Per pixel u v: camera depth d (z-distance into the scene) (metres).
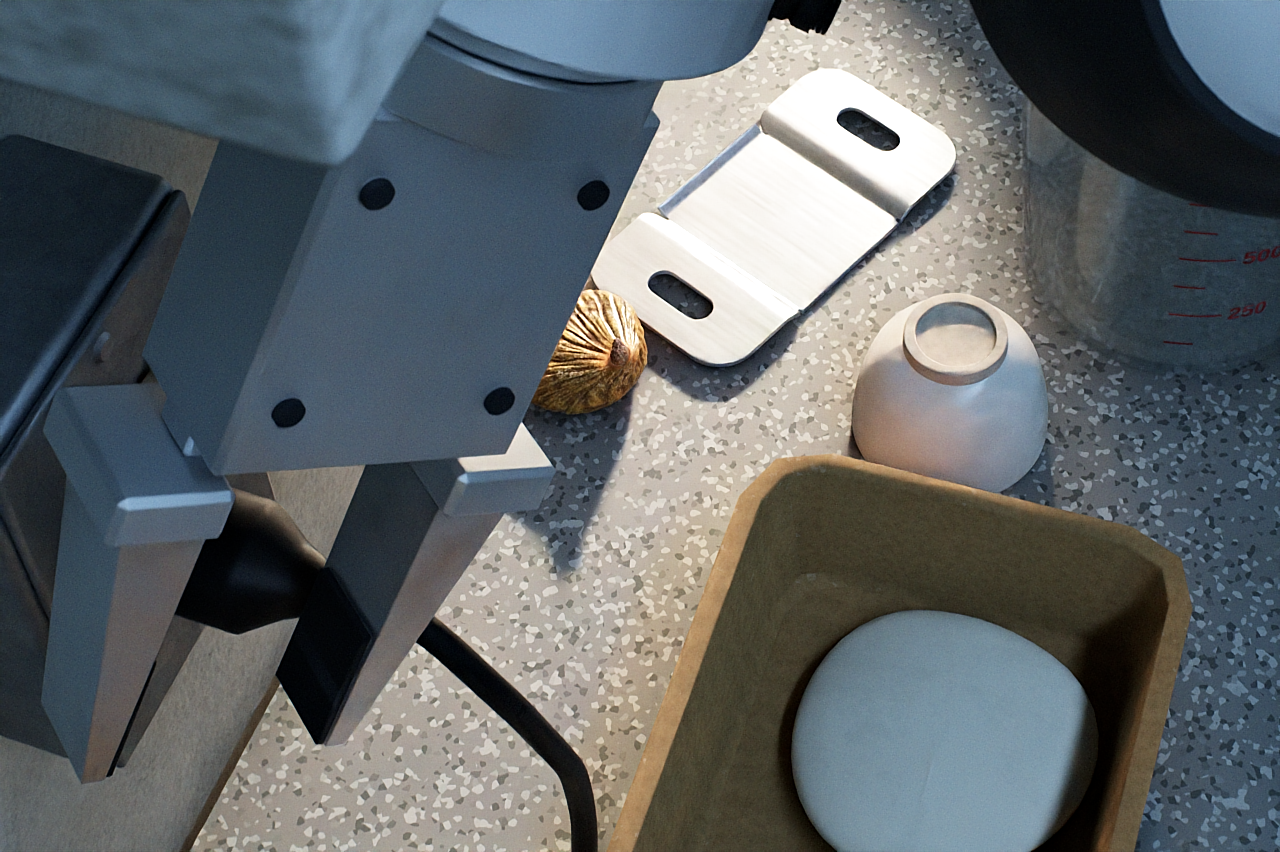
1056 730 0.749
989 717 0.747
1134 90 0.329
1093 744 0.751
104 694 0.504
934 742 0.741
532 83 0.430
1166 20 0.319
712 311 0.857
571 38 0.413
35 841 0.665
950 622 0.770
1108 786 0.739
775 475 0.764
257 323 0.457
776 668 0.778
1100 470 0.825
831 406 0.840
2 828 0.645
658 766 0.708
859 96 0.913
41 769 0.657
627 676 0.781
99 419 0.480
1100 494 0.820
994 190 0.894
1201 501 0.818
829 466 0.766
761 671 0.777
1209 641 0.788
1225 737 0.768
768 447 0.831
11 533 0.516
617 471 0.825
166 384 0.483
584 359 0.829
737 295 0.861
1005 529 0.760
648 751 0.711
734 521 0.755
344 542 0.547
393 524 0.532
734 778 0.757
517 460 0.523
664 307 0.858
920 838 0.728
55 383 0.515
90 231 0.536
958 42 0.935
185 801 0.753
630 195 0.893
